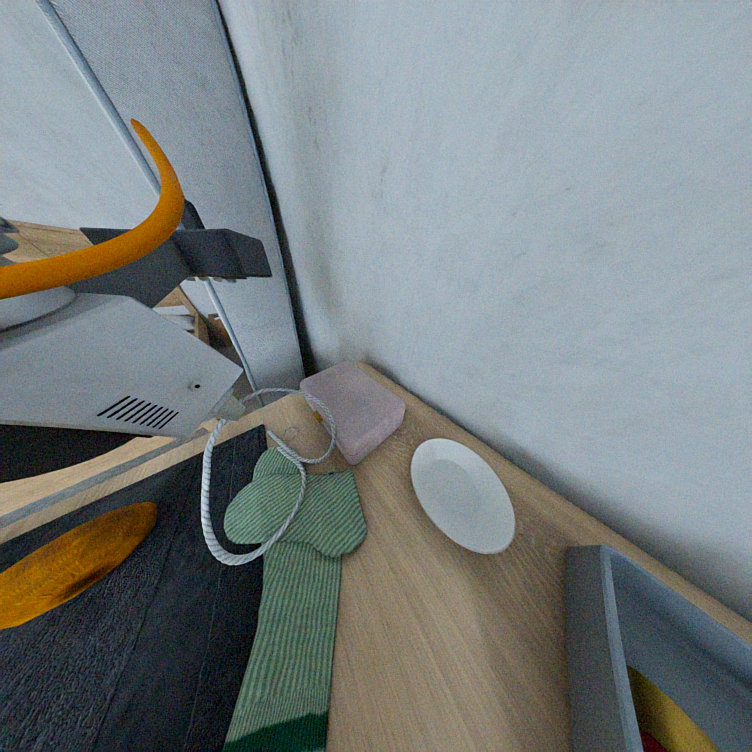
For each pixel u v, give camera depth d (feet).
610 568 0.481
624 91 0.391
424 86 0.580
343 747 0.404
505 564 0.552
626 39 0.385
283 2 0.868
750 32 0.341
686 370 0.443
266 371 2.123
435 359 0.931
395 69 0.624
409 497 0.674
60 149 4.740
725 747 0.437
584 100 0.415
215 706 0.432
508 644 0.469
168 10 1.078
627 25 0.383
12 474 0.287
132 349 0.307
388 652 0.455
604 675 0.403
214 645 0.474
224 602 0.512
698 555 0.577
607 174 0.416
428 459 0.754
